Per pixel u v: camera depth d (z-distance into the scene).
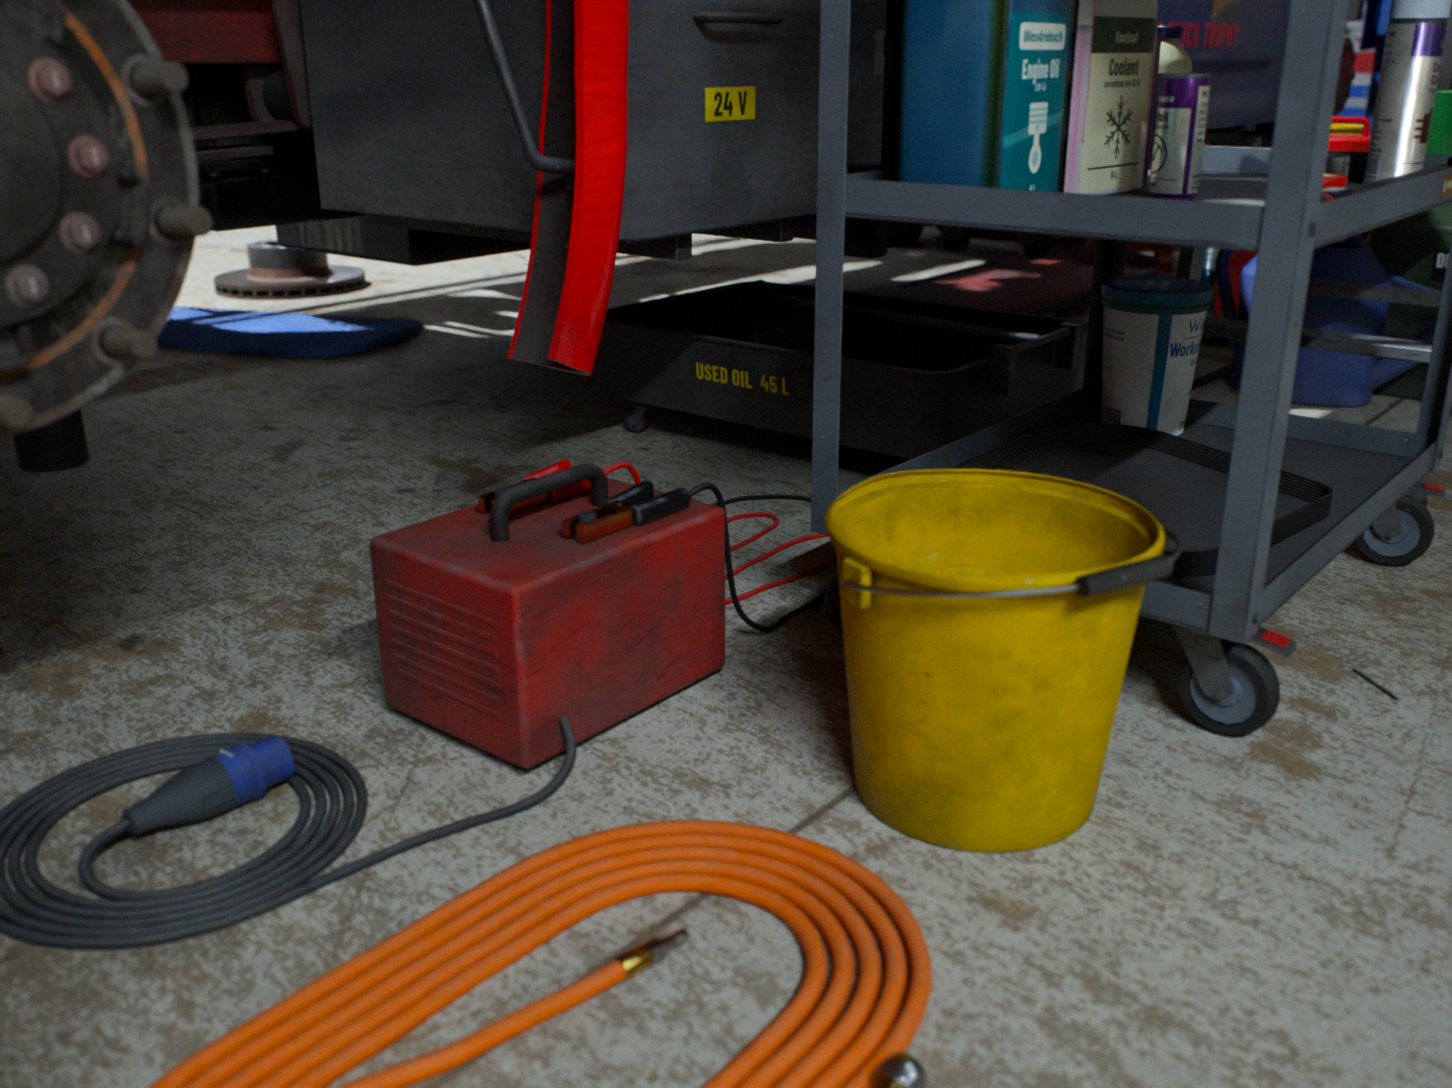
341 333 3.204
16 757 1.316
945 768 1.122
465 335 3.284
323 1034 0.925
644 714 1.397
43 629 1.609
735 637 1.580
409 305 3.680
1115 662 1.113
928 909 1.077
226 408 2.613
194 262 4.458
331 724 1.378
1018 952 1.025
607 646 1.308
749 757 1.311
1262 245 1.138
